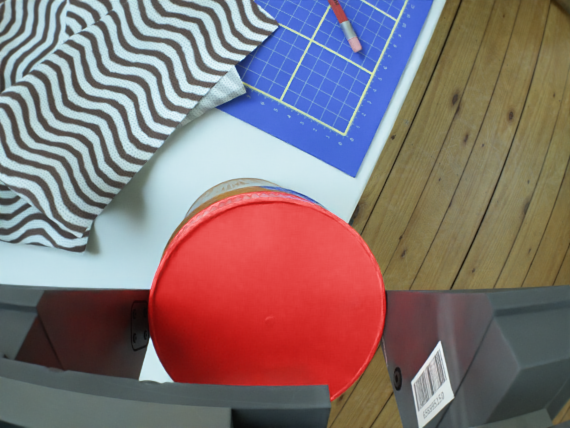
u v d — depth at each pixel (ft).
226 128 0.903
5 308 0.222
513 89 3.660
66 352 0.259
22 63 0.785
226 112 0.891
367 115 0.936
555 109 3.773
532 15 3.596
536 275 3.989
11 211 0.796
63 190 0.720
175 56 0.837
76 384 0.171
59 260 0.883
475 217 3.761
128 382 0.177
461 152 3.652
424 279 3.759
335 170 0.950
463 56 3.535
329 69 0.909
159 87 0.845
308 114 0.917
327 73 0.910
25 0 0.748
